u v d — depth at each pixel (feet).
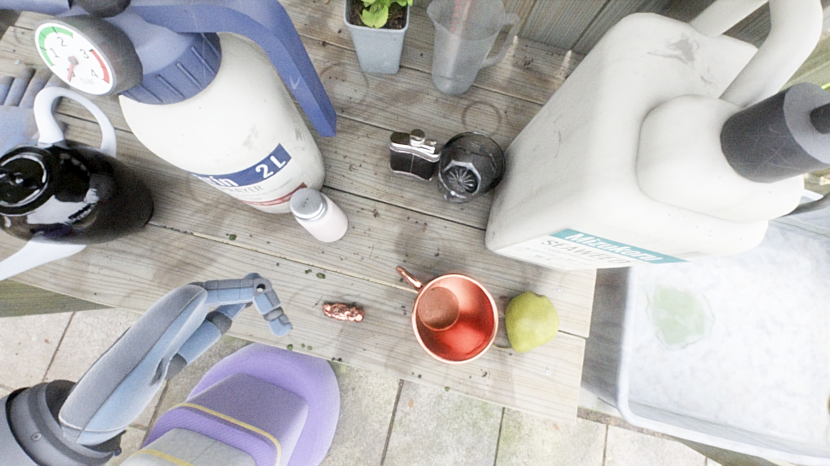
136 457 1.876
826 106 0.389
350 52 1.451
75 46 0.451
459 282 1.037
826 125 0.390
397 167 1.261
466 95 1.453
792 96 0.410
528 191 0.905
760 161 0.444
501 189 1.197
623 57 0.639
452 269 1.283
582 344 1.263
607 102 0.633
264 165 0.850
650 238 0.626
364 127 1.381
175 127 0.672
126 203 1.030
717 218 0.566
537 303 1.109
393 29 1.207
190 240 1.228
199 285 0.641
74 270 1.176
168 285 1.189
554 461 3.757
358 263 1.258
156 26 0.524
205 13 0.499
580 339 1.266
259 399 2.784
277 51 0.576
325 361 3.720
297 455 3.046
